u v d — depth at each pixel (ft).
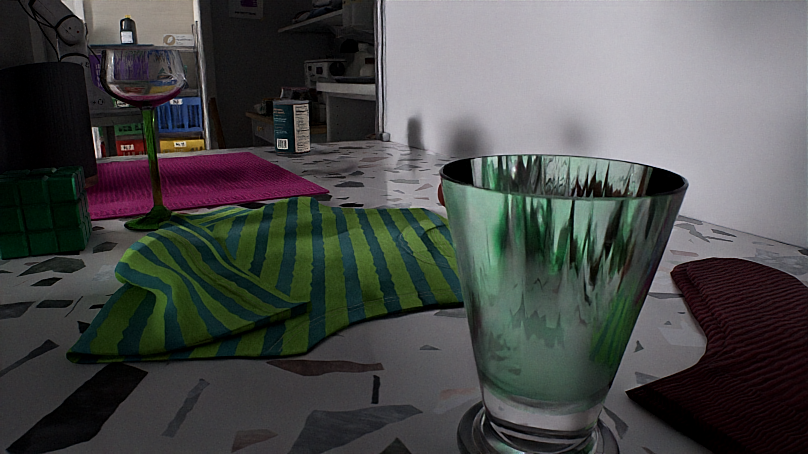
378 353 0.990
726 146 1.754
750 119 1.670
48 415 0.795
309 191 2.308
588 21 2.219
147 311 1.125
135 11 14.991
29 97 2.108
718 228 1.782
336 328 1.070
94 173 2.424
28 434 0.750
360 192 2.326
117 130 14.473
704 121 1.814
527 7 2.543
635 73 2.044
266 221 1.738
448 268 1.399
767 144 1.632
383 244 1.596
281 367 0.941
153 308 1.139
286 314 1.091
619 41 2.091
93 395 0.850
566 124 2.413
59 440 0.740
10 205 1.451
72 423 0.778
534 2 2.495
